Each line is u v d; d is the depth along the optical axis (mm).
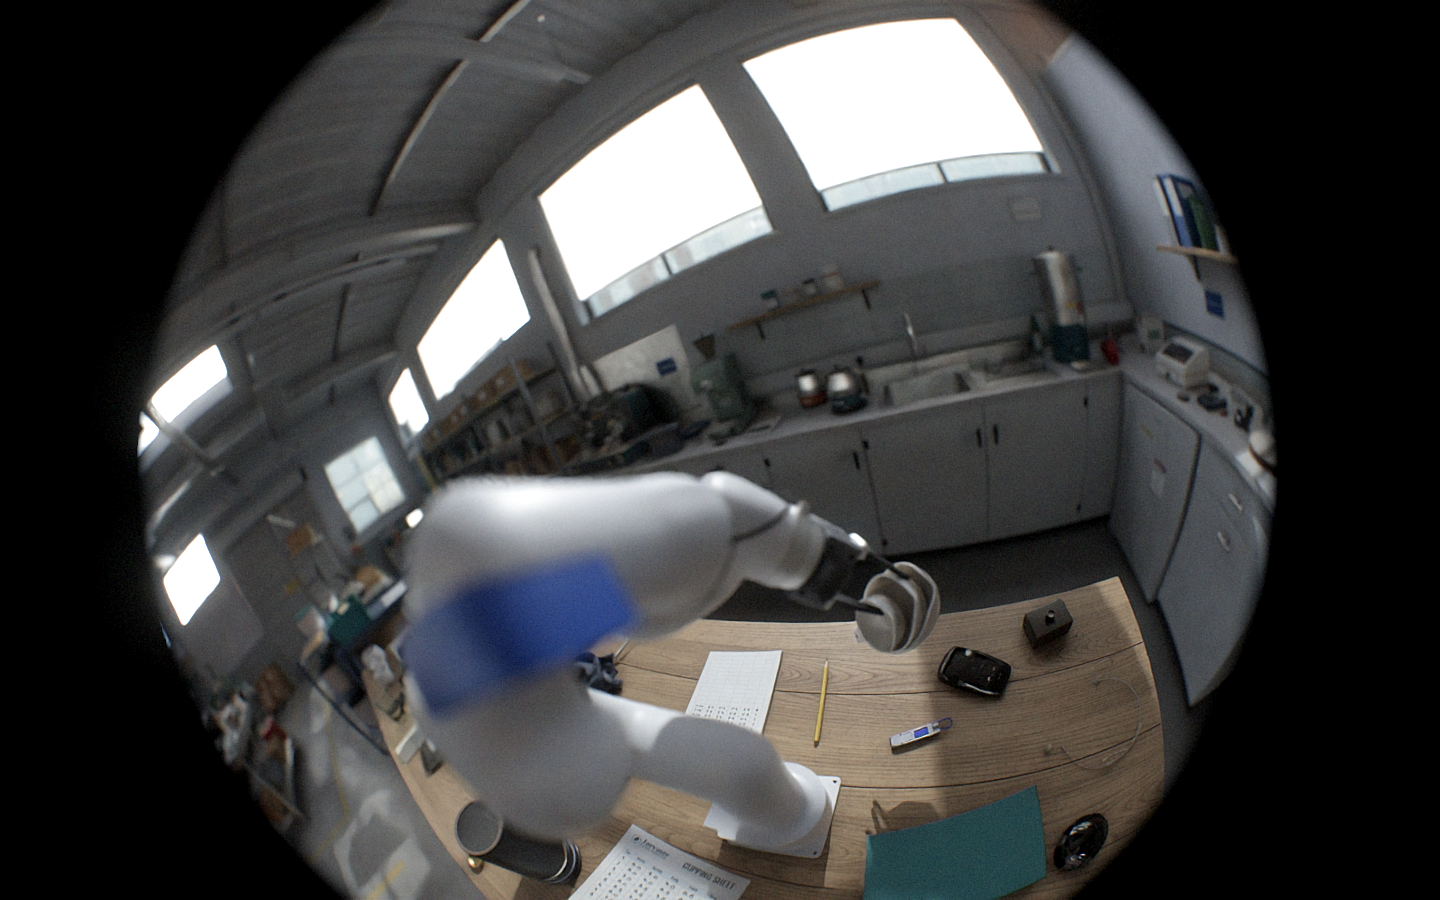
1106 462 1012
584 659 733
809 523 317
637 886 242
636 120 1682
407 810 875
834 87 1202
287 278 1208
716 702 549
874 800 292
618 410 2431
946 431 1385
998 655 388
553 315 2539
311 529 1938
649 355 2494
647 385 2619
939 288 1557
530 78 1206
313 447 3846
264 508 2593
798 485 1826
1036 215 1050
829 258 1747
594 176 2026
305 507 3546
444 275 2979
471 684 82
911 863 171
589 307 2639
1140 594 686
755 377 2258
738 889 222
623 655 750
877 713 419
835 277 1639
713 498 233
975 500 1450
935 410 1350
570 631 107
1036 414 1146
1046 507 1273
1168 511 531
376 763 1206
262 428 2474
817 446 1686
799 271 1852
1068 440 1100
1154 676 365
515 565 107
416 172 1501
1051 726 231
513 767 83
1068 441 1102
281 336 1671
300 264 1058
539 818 78
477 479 3653
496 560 103
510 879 230
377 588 1892
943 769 284
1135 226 540
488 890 192
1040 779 176
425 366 4031
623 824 356
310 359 2587
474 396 3177
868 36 865
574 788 91
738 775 207
